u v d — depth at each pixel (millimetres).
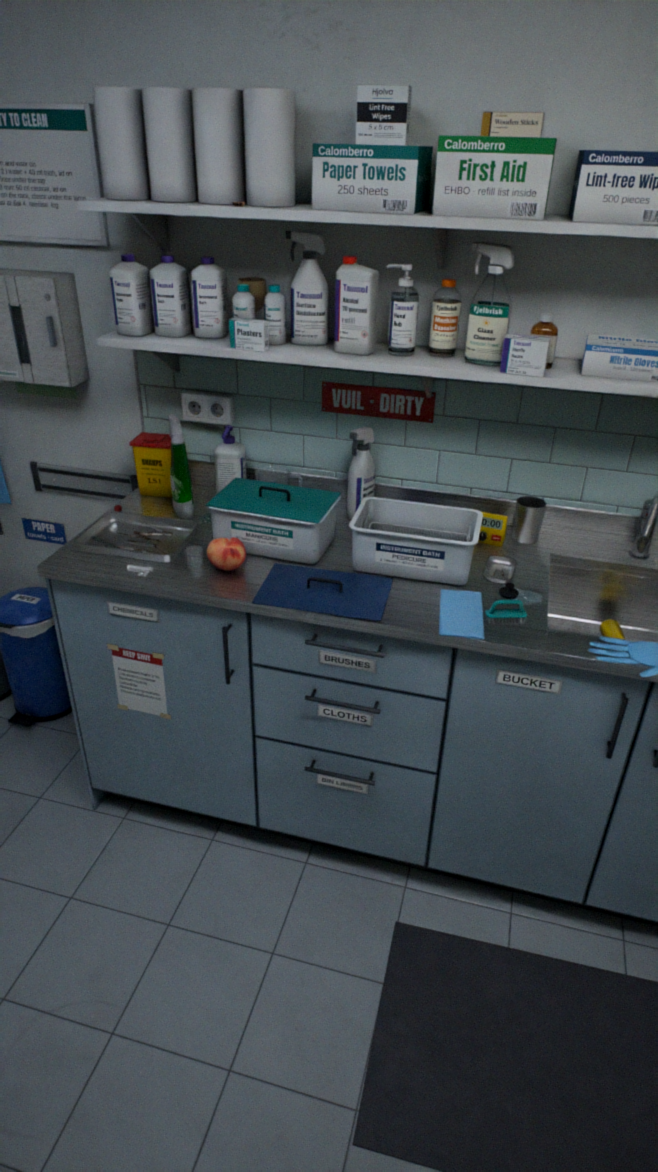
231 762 2068
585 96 1600
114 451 2369
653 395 1656
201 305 1923
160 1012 1809
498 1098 1659
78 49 1818
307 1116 1623
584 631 2010
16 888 2100
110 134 1737
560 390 1909
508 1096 1662
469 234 1791
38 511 2574
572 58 1573
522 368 1709
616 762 1719
